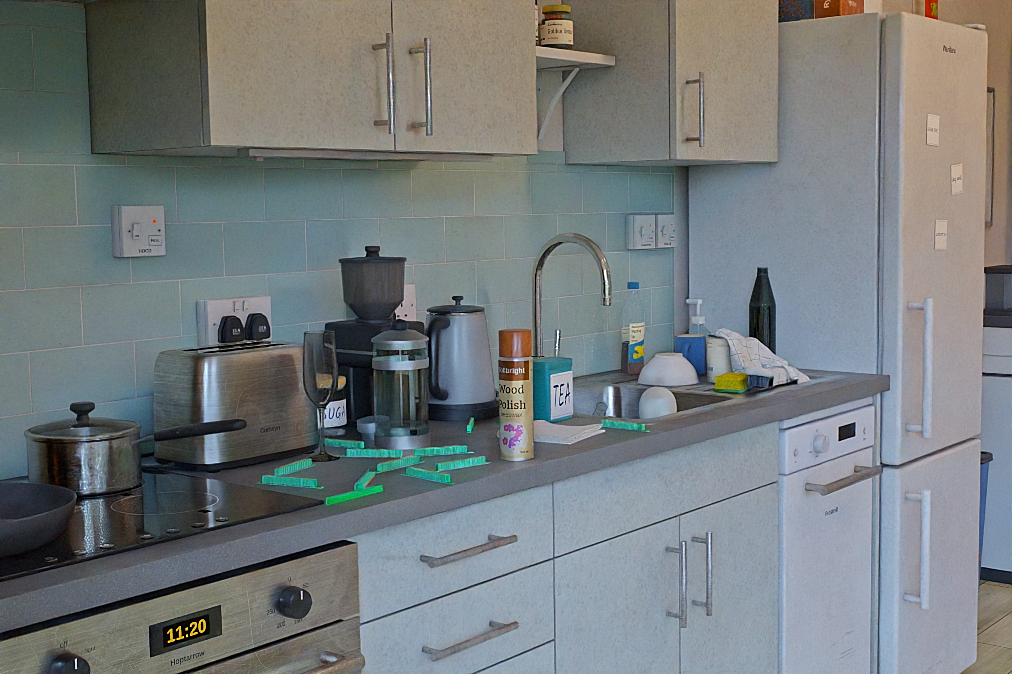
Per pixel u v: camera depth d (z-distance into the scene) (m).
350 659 1.810
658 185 3.532
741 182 3.478
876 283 3.266
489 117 2.521
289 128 2.148
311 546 1.824
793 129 3.370
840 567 3.148
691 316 3.610
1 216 2.112
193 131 2.053
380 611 1.990
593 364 3.348
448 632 2.110
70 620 1.547
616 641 2.470
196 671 1.683
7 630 1.483
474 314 2.668
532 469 2.188
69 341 2.215
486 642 2.183
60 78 2.179
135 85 2.138
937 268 3.387
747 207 3.473
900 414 3.259
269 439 2.235
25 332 2.153
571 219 3.249
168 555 1.651
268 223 2.527
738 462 2.781
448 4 2.419
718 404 2.797
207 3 2.013
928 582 3.287
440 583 2.090
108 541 1.702
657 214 3.535
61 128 2.185
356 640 1.896
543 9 2.948
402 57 2.336
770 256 3.442
